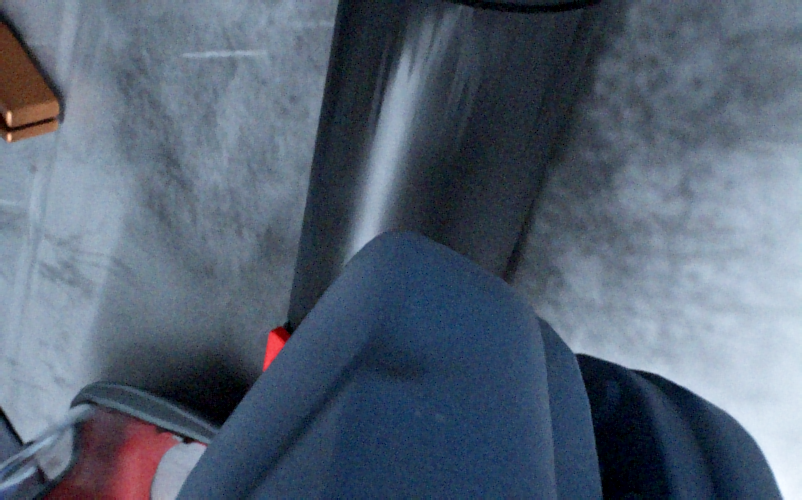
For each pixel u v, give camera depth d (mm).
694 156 113
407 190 107
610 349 133
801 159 104
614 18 115
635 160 119
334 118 108
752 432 120
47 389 315
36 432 341
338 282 55
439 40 95
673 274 121
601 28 116
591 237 129
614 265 127
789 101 102
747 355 117
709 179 113
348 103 104
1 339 333
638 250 124
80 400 237
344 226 113
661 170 117
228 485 53
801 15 98
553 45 100
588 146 124
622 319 130
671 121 114
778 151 105
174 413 197
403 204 108
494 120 103
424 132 102
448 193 108
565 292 135
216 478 57
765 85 104
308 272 122
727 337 118
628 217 123
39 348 306
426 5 93
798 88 101
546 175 131
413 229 111
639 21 112
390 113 101
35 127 228
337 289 54
